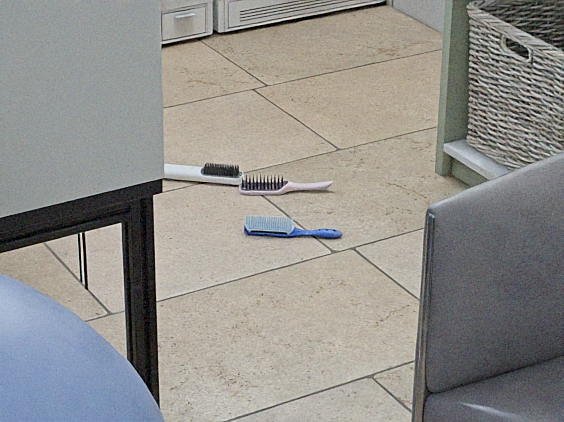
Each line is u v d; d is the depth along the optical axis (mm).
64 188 2068
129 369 1253
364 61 4464
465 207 2068
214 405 2903
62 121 2024
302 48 4550
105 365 1207
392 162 3860
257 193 3684
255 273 3355
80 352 1191
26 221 2065
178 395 2931
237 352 3069
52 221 2099
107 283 3306
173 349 3076
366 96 4233
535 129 3481
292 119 4088
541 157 3486
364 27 4714
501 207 2092
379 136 3999
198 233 3513
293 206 3639
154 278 2230
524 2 3670
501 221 2087
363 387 2963
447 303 2103
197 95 4226
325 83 4312
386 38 4633
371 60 4472
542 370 2174
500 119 3596
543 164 2171
